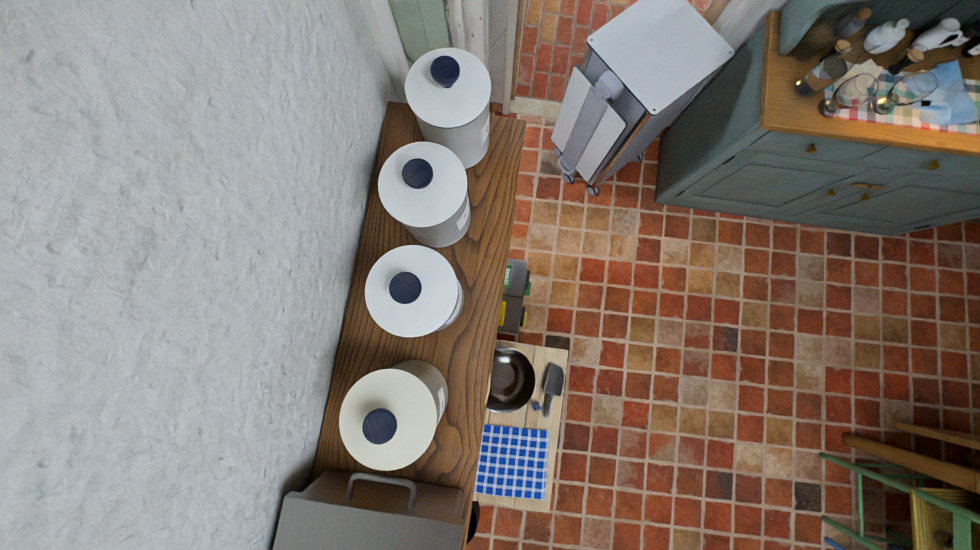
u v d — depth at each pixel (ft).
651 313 6.970
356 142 1.631
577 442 6.647
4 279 0.544
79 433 0.675
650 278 7.061
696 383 6.795
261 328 1.152
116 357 0.718
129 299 0.724
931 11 4.191
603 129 4.994
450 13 4.801
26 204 0.557
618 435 6.671
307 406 1.526
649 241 7.162
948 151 4.278
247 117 0.965
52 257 0.597
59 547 0.672
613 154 5.727
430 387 1.356
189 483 0.955
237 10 0.881
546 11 7.842
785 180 5.644
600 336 6.913
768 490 6.548
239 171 0.961
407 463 1.238
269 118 1.045
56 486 0.651
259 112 1.004
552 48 7.725
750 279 7.065
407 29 5.079
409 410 1.243
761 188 6.011
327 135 1.373
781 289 7.038
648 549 6.411
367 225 1.787
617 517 6.479
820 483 6.572
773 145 4.769
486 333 1.717
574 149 5.903
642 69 4.515
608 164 5.993
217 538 1.097
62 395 0.639
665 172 6.945
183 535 0.962
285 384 1.339
